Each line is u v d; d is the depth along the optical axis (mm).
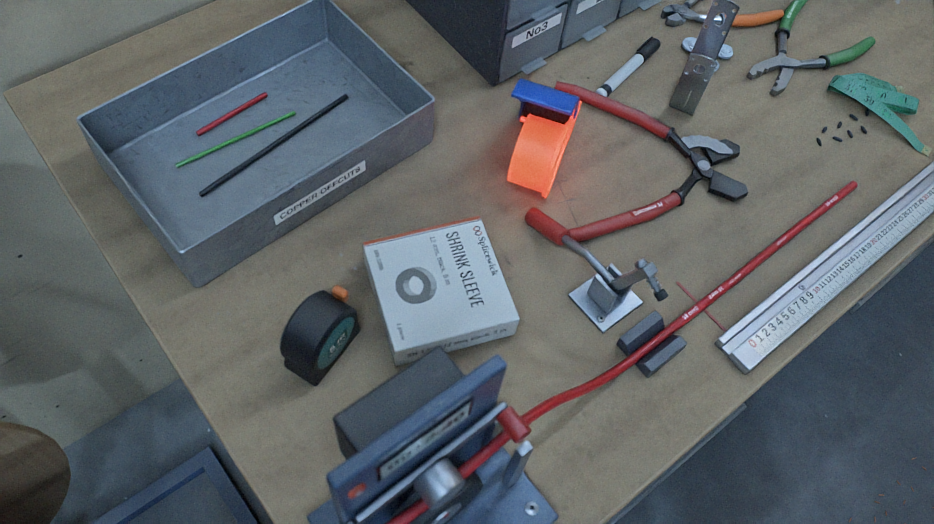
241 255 777
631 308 792
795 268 838
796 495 1627
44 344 1286
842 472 1661
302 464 689
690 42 986
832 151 927
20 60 895
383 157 834
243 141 860
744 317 787
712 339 786
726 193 867
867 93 941
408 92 862
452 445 581
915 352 1825
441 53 957
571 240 792
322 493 678
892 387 1773
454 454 636
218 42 937
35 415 1413
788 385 1755
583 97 924
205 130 858
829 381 1769
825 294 808
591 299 794
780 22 1024
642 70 970
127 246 786
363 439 513
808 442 1690
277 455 691
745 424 1699
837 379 1773
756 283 824
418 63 945
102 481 1528
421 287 748
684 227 853
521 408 732
